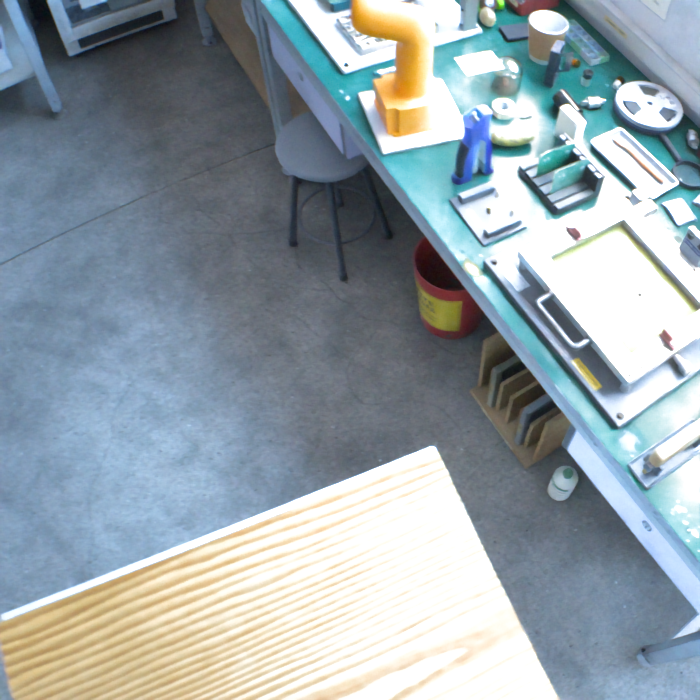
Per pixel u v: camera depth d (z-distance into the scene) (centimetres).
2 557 137.8
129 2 224.7
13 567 137.7
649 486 118.2
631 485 119.9
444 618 96.6
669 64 166.9
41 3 222.1
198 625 85.8
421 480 106.3
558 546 183.8
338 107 144.9
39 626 77.7
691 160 165.1
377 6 121.8
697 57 162.8
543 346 127.6
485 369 190.9
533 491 189.9
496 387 186.1
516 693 93.9
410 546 100.6
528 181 146.5
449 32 164.5
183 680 81.4
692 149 167.3
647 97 167.5
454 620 96.9
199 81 231.4
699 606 125.9
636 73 177.2
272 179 218.4
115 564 147.7
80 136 205.2
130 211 197.2
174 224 199.6
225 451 170.8
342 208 220.2
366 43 152.6
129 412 167.5
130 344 176.7
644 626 178.7
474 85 158.7
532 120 157.6
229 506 164.1
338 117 148.5
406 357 199.9
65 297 176.8
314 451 178.1
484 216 138.6
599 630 175.1
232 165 216.8
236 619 87.9
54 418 159.5
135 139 211.0
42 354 166.5
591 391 123.7
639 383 127.2
